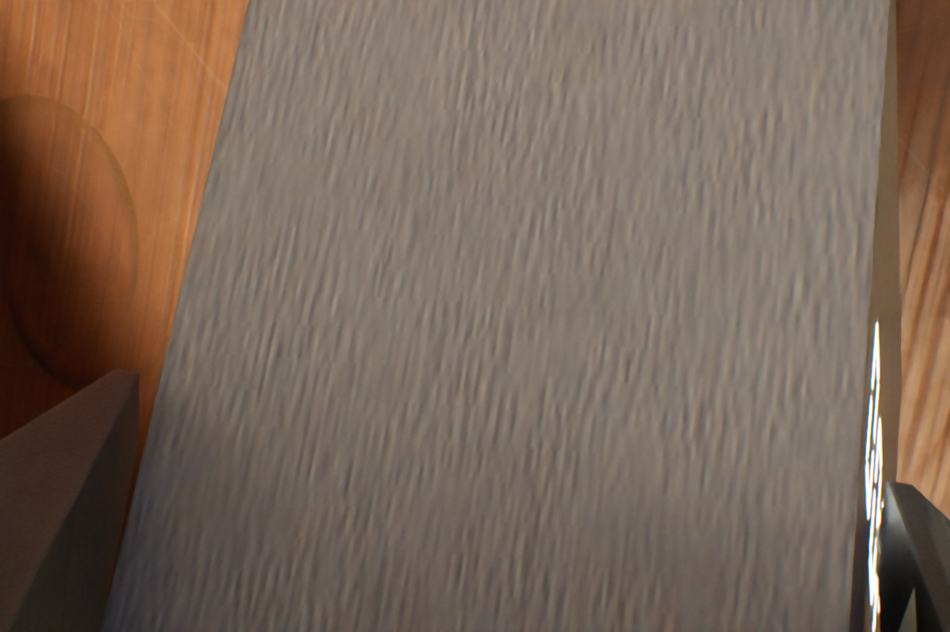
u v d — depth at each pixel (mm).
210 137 425
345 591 174
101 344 440
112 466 177
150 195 431
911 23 382
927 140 384
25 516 158
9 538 154
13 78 436
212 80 423
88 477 166
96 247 437
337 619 173
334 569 175
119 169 432
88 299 439
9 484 162
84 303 440
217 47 422
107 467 175
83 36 430
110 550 180
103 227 436
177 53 425
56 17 431
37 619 151
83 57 431
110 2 427
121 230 434
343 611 173
